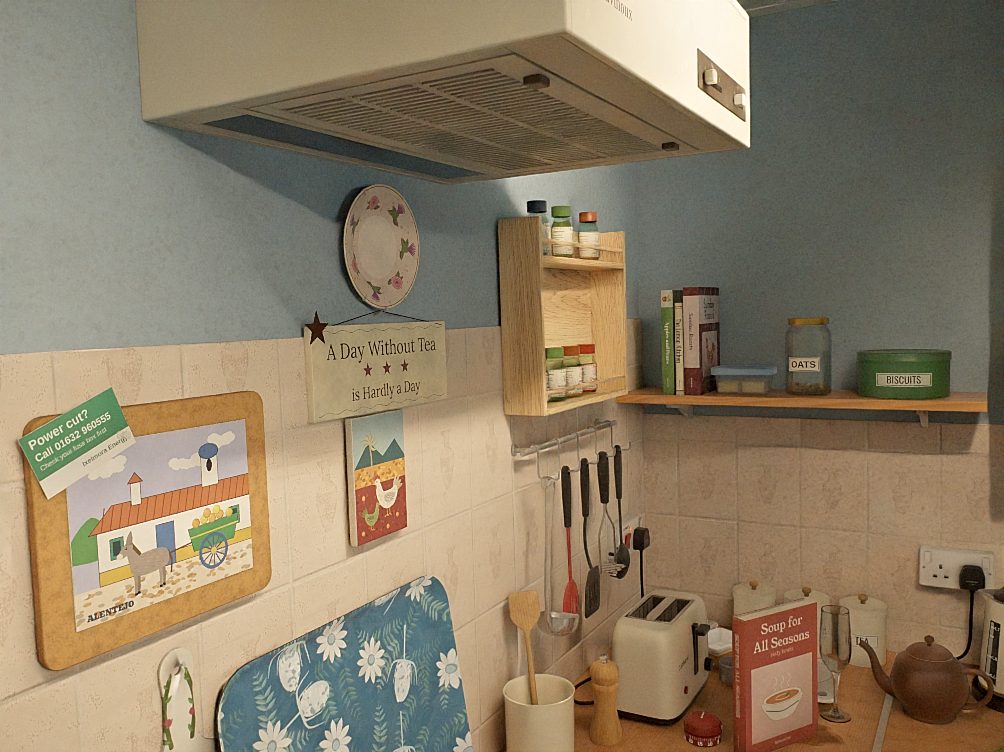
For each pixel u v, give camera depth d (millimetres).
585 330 1892
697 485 2170
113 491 848
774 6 1953
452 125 982
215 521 961
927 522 1912
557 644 1791
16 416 784
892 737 1587
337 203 1183
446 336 1412
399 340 1277
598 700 1594
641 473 2225
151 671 914
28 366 794
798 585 2064
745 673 1508
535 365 1539
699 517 2174
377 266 1250
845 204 1953
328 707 1137
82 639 822
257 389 1045
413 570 1335
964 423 1864
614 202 2069
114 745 876
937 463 1893
